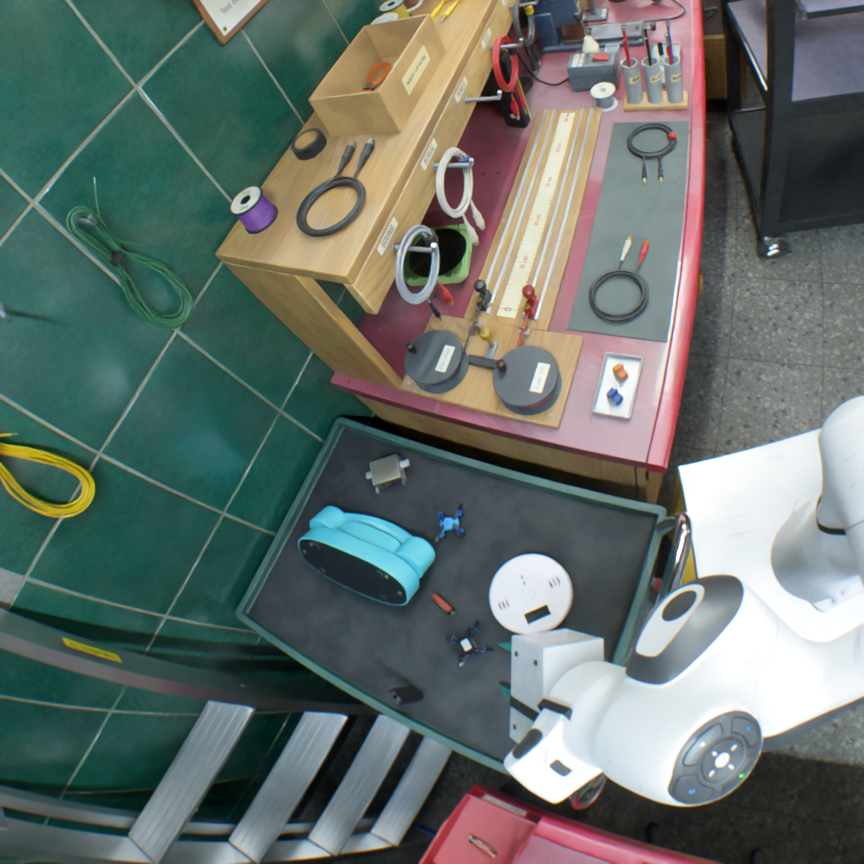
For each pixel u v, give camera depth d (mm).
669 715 208
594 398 705
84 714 524
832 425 395
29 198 543
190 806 467
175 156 700
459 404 802
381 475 826
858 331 1159
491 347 832
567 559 626
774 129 1125
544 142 1110
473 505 749
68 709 506
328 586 745
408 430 1067
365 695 581
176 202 704
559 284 866
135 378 652
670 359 696
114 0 612
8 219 522
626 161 990
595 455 673
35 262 548
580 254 904
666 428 633
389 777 929
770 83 1060
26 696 463
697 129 954
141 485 651
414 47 769
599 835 324
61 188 573
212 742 543
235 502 786
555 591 575
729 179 1751
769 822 466
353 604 708
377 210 654
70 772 478
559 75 1279
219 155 760
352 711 688
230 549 773
